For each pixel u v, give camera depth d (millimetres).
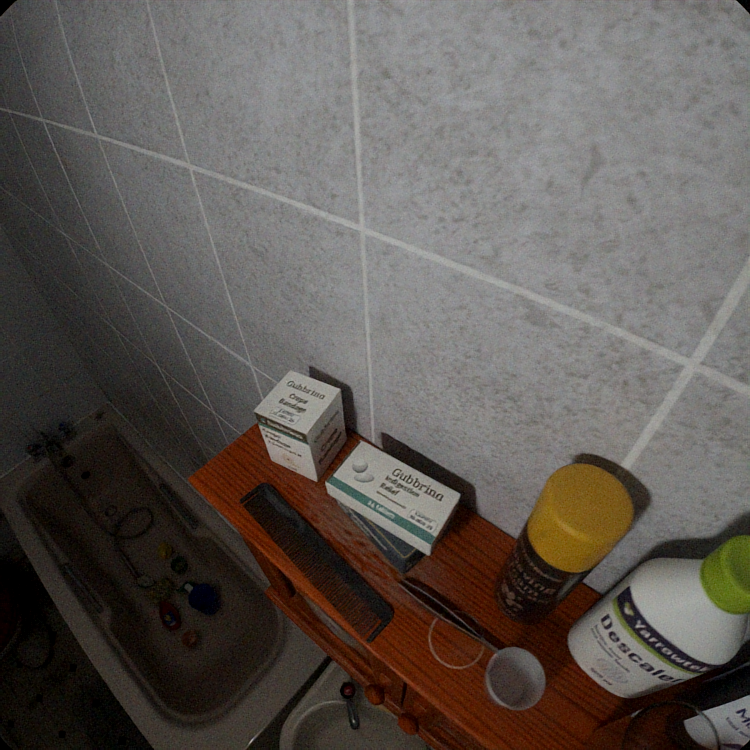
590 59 156
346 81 233
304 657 1443
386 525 363
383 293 319
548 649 331
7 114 690
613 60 151
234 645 1761
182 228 474
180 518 1872
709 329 187
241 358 588
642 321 206
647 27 137
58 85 477
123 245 643
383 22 199
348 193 284
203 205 414
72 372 2035
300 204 323
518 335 261
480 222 233
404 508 360
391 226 276
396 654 334
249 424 743
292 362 488
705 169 153
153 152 421
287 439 407
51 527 1956
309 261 355
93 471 2224
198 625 1849
